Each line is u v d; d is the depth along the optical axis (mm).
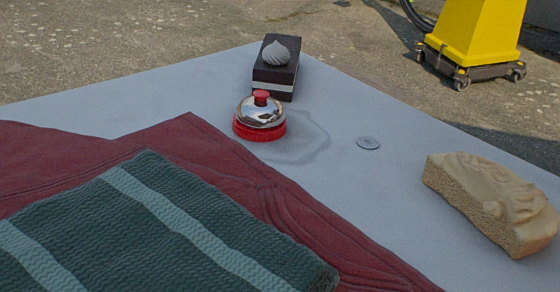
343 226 455
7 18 2594
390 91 2320
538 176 554
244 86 672
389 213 483
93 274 337
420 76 2473
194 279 337
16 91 2042
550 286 428
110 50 2421
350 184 515
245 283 335
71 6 2811
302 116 620
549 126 2157
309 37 2775
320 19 3014
